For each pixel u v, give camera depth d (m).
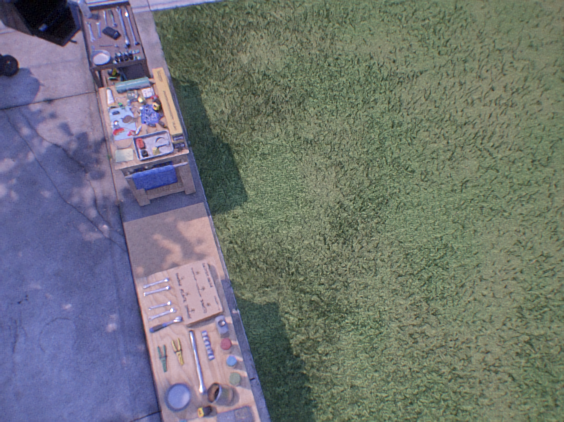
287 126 4.078
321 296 3.362
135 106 3.214
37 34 4.295
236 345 2.435
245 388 2.341
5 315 3.117
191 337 2.406
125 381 3.000
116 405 2.930
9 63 3.963
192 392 2.308
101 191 3.619
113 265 3.352
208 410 2.217
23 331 3.081
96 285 3.272
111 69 3.521
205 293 2.464
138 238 3.462
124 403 2.940
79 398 2.928
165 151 3.062
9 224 3.419
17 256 3.313
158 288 2.535
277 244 3.533
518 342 3.384
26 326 3.098
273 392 3.022
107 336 3.119
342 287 3.417
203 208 3.632
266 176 3.827
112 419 2.891
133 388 2.986
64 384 2.957
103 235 3.452
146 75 3.376
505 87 4.557
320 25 4.685
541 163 4.162
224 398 2.197
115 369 3.028
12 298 3.174
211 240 3.513
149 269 3.359
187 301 2.434
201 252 3.460
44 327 3.106
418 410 3.074
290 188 3.790
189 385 2.321
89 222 3.489
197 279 2.495
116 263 3.361
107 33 3.318
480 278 3.575
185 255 3.436
